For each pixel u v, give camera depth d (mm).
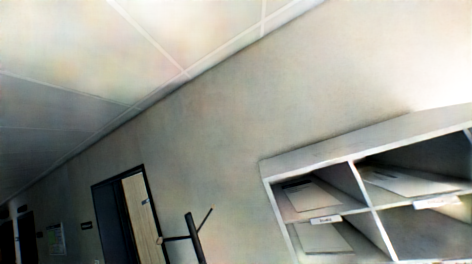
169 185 850
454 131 240
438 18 430
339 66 539
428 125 277
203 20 476
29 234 2061
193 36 527
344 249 312
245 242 659
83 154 1275
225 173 711
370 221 290
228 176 705
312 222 310
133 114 965
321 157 348
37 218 1715
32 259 1996
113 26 390
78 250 1270
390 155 390
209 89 765
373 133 380
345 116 527
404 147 342
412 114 420
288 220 336
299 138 588
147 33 448
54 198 1513
